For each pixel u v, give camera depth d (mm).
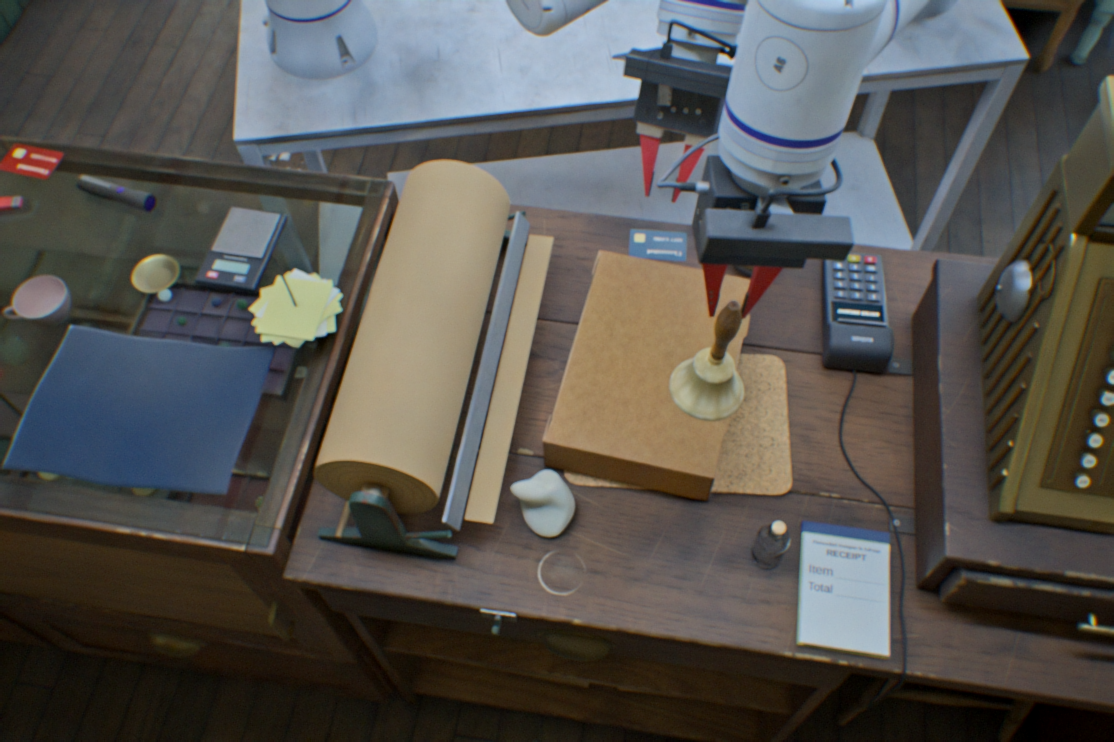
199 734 2038
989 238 2642
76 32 3116
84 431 1305
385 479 1155
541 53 1817
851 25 721
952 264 1320
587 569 1257
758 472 1316
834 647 1191
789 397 1376
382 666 1770
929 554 1195
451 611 1312
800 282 1474
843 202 2432
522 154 2824
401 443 1138
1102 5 2766
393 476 1143
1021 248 1147
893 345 1354
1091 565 1108
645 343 1332
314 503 1309
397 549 1268
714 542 1272
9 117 2935
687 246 1512
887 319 1395
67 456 1287
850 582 1230
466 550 1272
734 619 1221
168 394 1332
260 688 2083
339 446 1138
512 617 1239
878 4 722
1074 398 1066
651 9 1871
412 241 1279
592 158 2385
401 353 1190
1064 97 2897
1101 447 1081
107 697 2079
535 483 1260
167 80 3001
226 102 2950
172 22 3132
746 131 804
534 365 1410
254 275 1409
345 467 1143
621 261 1400
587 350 1329
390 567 1263
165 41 3088
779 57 747
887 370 1395
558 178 2356
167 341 1374
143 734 2040
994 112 1903
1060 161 1066
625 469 1271
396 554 1271
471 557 1267
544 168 2372
